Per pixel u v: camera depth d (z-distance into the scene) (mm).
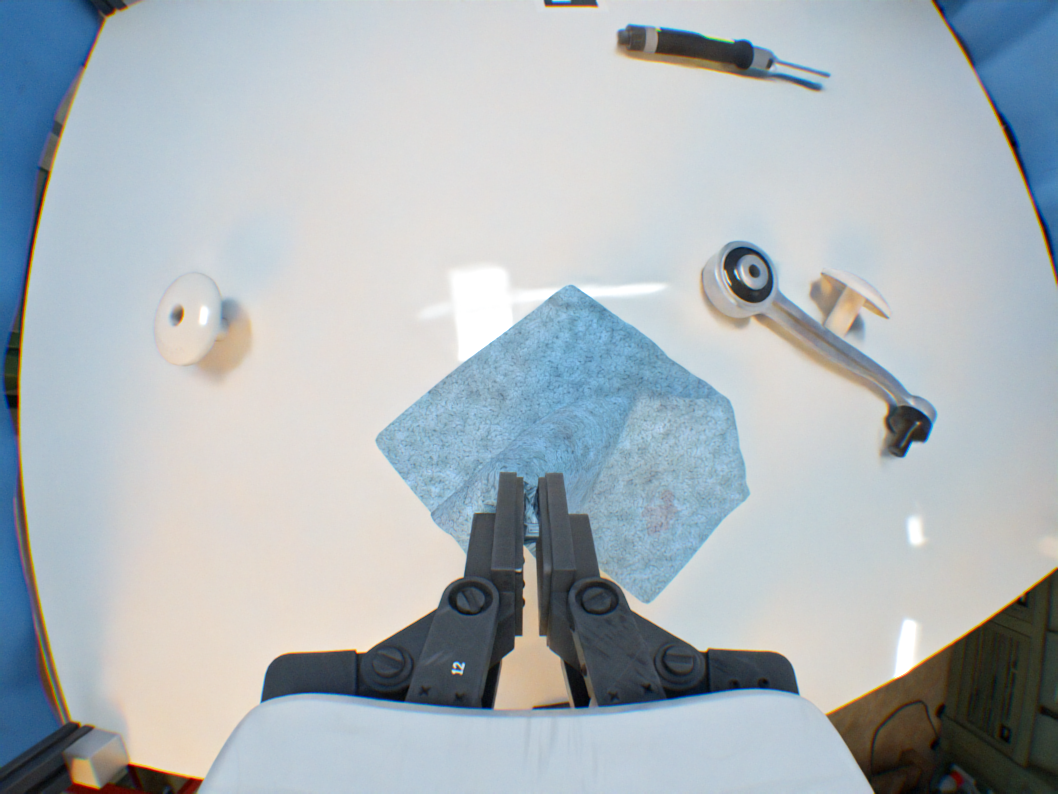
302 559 239
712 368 268
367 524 245
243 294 254
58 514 222
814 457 266
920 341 284
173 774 750
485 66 282
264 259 257
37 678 198
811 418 269
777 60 275
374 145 270
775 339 273
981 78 341
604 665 62
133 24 273
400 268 262
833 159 295
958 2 332
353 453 249
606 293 268
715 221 279
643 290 270
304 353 253
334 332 255
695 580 253
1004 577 270
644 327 267
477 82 280
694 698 51
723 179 283
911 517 268
